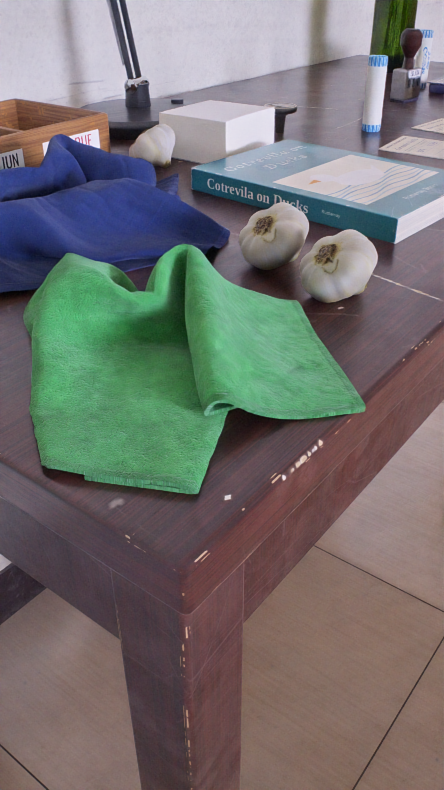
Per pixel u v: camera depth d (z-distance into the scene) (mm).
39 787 909
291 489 300
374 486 1417
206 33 1065
